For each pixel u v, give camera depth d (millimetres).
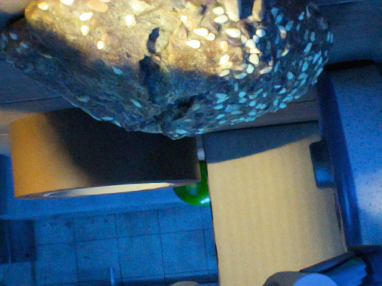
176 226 2792
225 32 229
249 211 617
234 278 613
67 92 265
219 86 243
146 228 2804
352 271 145
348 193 353
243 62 237
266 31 235
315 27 260
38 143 457
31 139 461
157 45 235
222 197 620
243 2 228
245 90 250
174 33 228
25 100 413
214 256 2765
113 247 2810
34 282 2841
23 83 368
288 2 241
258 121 592
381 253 149
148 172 452
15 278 2851
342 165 352
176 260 2779
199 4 223
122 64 236
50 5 230
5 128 504
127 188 538
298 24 247
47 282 2825
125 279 2793
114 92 251
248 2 229
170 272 2777
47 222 2848
